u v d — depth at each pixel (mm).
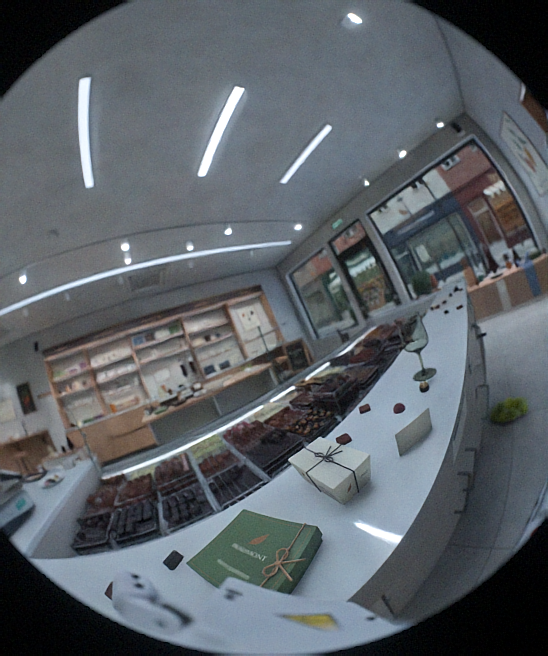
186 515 340
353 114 1405
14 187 502
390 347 1173
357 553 103
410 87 901
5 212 569
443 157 1837
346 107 1299
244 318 5002
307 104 1228
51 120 357
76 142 672
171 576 93
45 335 2516
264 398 1230
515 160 710
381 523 132
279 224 3599
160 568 104
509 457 341
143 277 3158
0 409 1302
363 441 327
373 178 2885
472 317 911
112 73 363
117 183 1303
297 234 4354
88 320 3164
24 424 1637
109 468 647
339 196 3258
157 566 107
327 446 292
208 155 1508
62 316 2644
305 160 2089
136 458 750
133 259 2579
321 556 117
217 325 4527
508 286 1411
